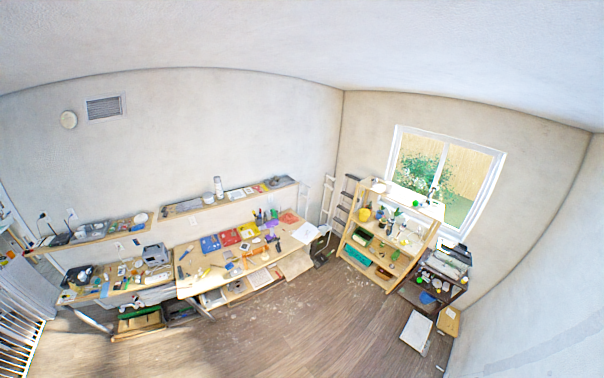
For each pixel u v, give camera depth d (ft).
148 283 2.182
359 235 6.193
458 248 2.900
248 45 2.054
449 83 2.167
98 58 0.905
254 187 4.747
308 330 3.414
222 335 2.844
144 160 2.633
